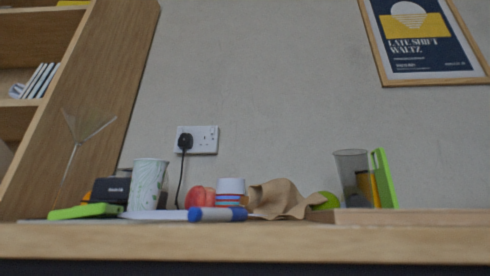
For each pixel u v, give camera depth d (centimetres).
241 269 26.0
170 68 108.1
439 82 93.5
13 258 27.9
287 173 82.9
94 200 53.5
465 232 24.0
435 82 93.6
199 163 86.5
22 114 67.1
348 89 97.1
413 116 89.9
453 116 88.9
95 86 78.0
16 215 53.2
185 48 113.2
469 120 87.7
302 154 85.7
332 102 94.8
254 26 117.2
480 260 22.9
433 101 92.2
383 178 63.5
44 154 60.1
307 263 25.9
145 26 109.8
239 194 70.0
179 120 95.3
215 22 120.2
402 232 24.4
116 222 28.0
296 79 101.0
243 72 104.5
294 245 24.4
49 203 60.9
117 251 25.2
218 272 26.0
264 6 123.5
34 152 57.7
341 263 25.7
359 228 24.8
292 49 108.8
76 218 45.7
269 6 123.3
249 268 26.0
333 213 27.9
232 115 94.9
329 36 111.1
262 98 97.7
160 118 96.3
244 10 123.0
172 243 25.2
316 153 85.5
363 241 24.2
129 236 25.8
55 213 36.1
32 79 70.7
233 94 99.5
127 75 95.0
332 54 106.1
